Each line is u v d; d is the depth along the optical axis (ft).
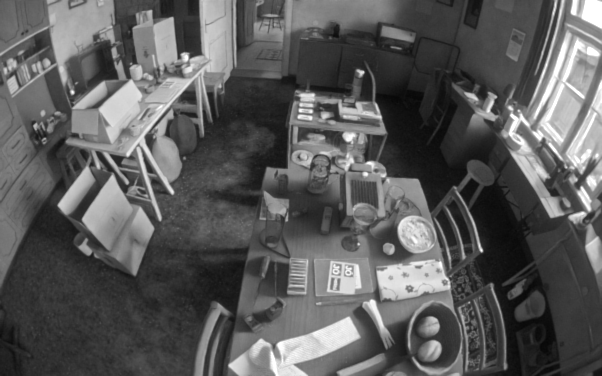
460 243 2.872
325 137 8.056
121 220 4.054
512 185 4.692
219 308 1.838
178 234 5.240
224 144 8.102
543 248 4.129
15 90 3.371
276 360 1.676
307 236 2.998
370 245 2.928
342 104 5.832
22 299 2.001
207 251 5.027
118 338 2.763
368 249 2.880
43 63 4.453
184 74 6.336
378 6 9.940
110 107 3.726
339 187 3.715
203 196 6.294
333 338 1.943
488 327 3.359
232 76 12.485
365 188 3.027
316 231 3.068
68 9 5.340
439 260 2.696
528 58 4.861
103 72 7.456
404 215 3.321
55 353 1.561
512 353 2.537
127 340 2.815
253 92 11.166
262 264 2.558
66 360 1.617
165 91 5.671
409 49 9.939
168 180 6.341
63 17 5.225
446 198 3.394
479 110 6.595
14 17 2.357
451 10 9.477
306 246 2.880
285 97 10.989
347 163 6.667
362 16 10.327
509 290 4.044
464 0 9.001
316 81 10.936
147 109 4.996
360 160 3.515
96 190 4.085
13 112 3.179
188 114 9.374
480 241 5.480
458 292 4.314
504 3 6.190
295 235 2.997
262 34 19.985
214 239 5.313
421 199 3.592
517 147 4.837
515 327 3.106
